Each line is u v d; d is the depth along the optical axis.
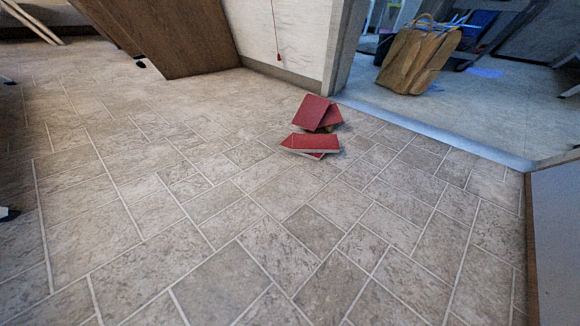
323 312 0.297
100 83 0.930
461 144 0.676
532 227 0.412
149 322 0.278
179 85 0.962
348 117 0.795
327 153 0.603
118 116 0.706
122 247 0.355
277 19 0.778
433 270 0.353
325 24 0.654
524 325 0.298
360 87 1.078
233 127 0.690
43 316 0.277
